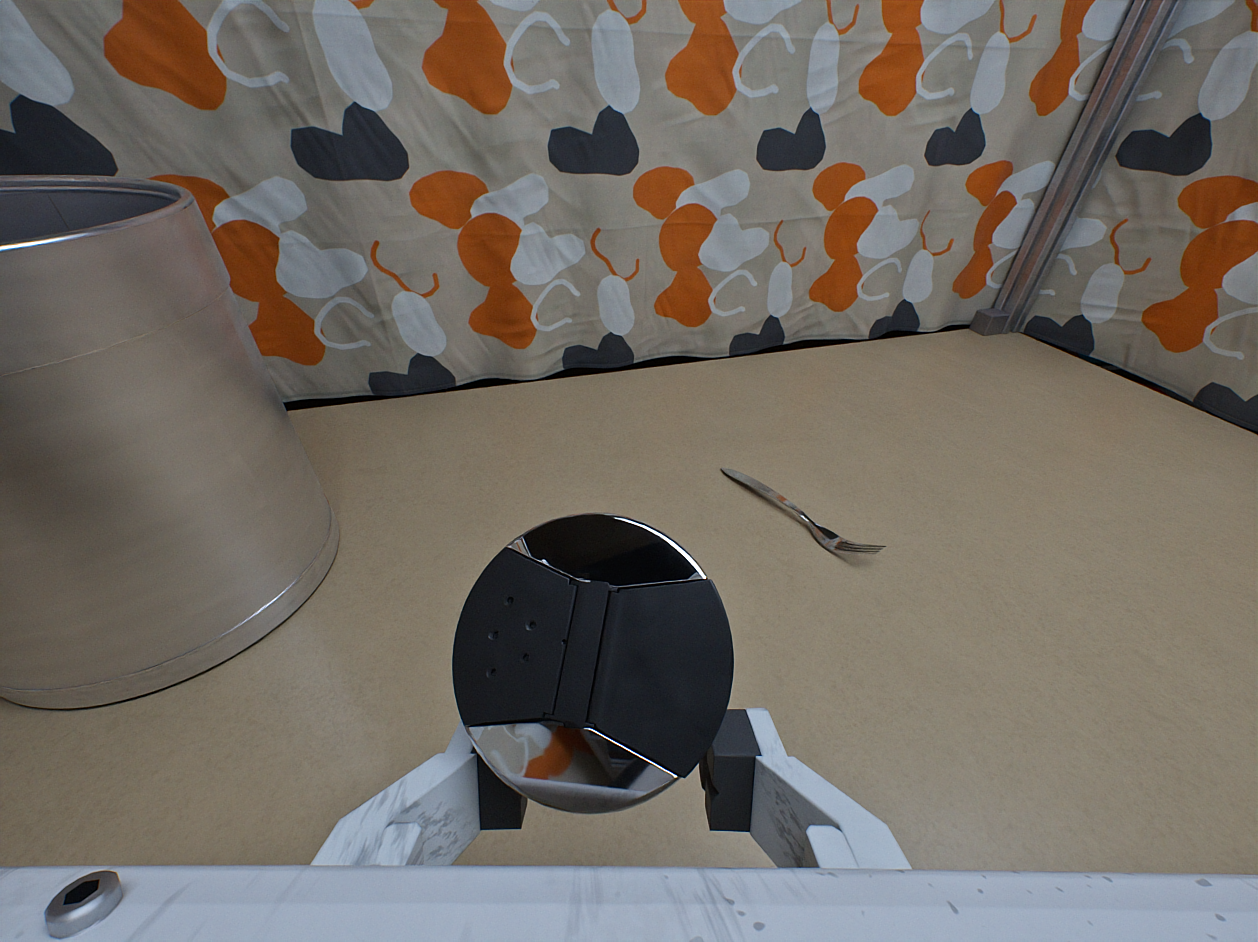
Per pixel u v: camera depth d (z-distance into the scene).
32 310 0.245
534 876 0.067
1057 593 0.460
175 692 0.371
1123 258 0.797
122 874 0.067
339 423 0.657
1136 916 0.063
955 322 0.969
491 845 0.301
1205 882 0.069
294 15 0.481
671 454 0.618
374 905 0.063
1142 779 0.338
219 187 0.548
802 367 0.814
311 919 0.061
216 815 0.311
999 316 0.911
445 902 0.063
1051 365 0.837
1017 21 0.687
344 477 0.570
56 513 0.283
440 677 0.384
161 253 0.290
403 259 0.623
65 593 0.306
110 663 0.342
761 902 0.064
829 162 0.723
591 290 0.726
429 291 0.655
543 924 0.061
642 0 0.555
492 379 1.432
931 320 0.927
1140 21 0.699
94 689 0.349
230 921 0.061
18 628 0.308
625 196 0.661
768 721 0.111
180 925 0.060
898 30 0.654
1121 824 0.317
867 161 0.741
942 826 0.314
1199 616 0.443
